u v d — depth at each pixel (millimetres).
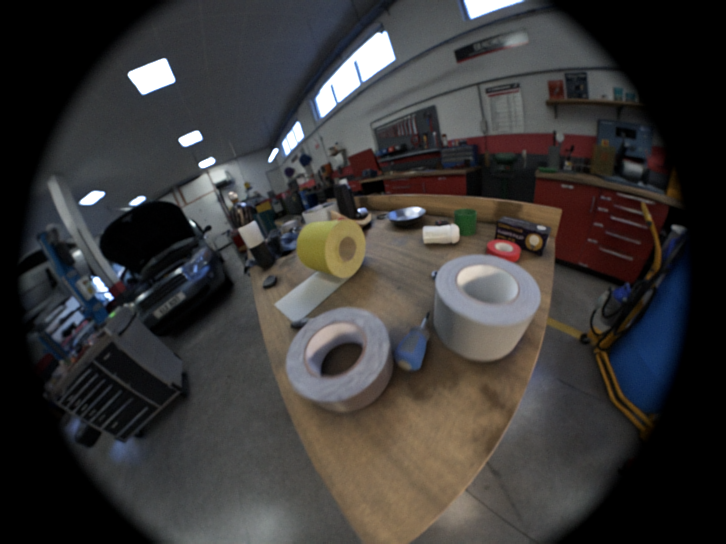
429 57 1249
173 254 2305
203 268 1973
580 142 691
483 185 1901
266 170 7705
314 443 141
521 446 396
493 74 936
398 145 2418
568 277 980
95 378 383
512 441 435
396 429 139
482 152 1655
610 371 307
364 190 3111
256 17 776
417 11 804
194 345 1623
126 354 609
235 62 1462
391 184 2478
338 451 131
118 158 1554
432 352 203
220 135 3820
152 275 1994
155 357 885
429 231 413
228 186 6886
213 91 1889
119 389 521
